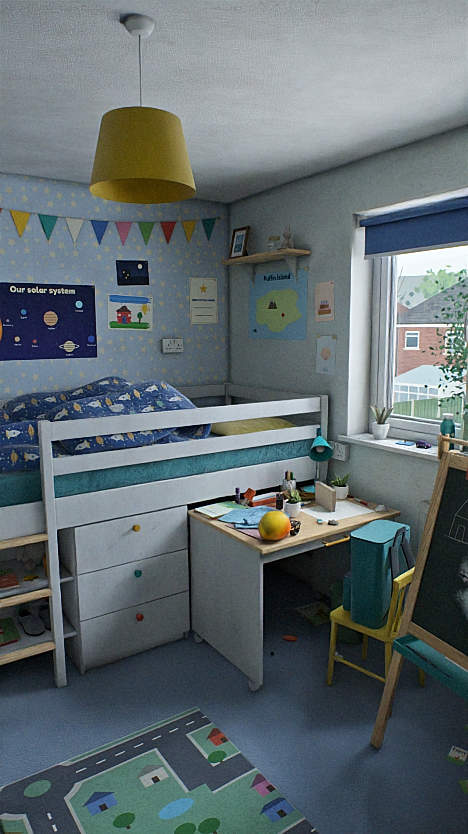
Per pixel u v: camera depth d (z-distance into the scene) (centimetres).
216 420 270.1
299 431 300.7
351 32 156.7
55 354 321.3
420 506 254.0
